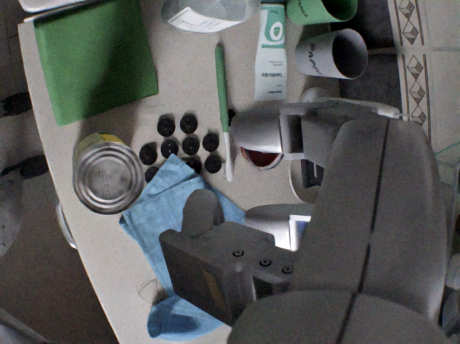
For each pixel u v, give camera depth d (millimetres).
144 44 404
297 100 530
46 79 363
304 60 487
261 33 459
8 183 781
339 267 71
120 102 410
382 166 86
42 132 380
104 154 329
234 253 107
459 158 388
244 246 110
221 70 455
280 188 554
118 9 370
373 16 440
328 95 535
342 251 74
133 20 386
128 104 422
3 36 956
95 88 395
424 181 78
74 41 366
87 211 428
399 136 97
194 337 524
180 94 448
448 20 333
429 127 421
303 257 79
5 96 1016
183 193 479
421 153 87
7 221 577
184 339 516
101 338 1389
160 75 430
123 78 403
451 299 205
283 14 450
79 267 1282
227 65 467
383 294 63
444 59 362
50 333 1274
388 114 395
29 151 1104
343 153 97
